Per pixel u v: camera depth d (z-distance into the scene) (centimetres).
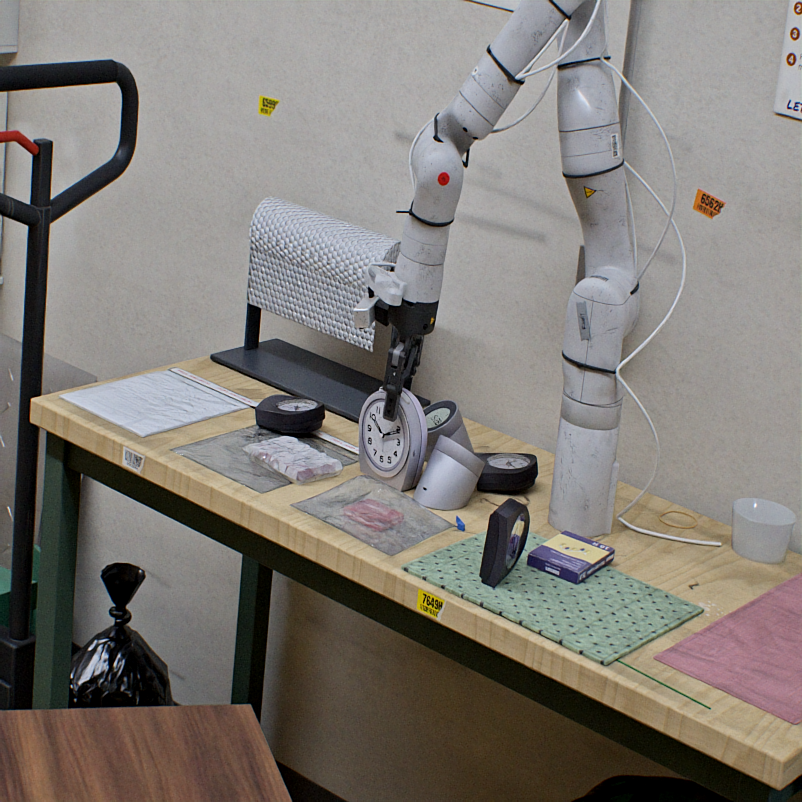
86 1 383.2
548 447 326.6
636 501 293.5
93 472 311.8
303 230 332.2
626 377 314.9
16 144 402.1
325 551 277.7
